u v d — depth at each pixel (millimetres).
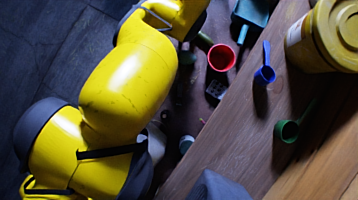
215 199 228
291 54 331
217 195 237
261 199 368
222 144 362
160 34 262
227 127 361
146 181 218
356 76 300
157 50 225
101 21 1601
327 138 291
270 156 361
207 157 363
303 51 287
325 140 294
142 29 255
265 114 359
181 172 365
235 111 360
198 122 712
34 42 1618
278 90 357
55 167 174
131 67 189
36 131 168
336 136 274
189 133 714
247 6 692
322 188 244
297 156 345
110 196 196
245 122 360
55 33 1611
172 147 716
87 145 192
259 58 356
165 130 715
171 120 713
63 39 1612
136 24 270
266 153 361
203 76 707
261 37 355
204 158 363
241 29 636
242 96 359
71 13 1603
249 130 360
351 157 230
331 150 269
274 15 352
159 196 367
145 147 219
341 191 219
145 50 212
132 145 206
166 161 716
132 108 176
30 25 1613
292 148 360
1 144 1657
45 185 187
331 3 223
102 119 170
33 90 1632
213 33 701
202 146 363
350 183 217
